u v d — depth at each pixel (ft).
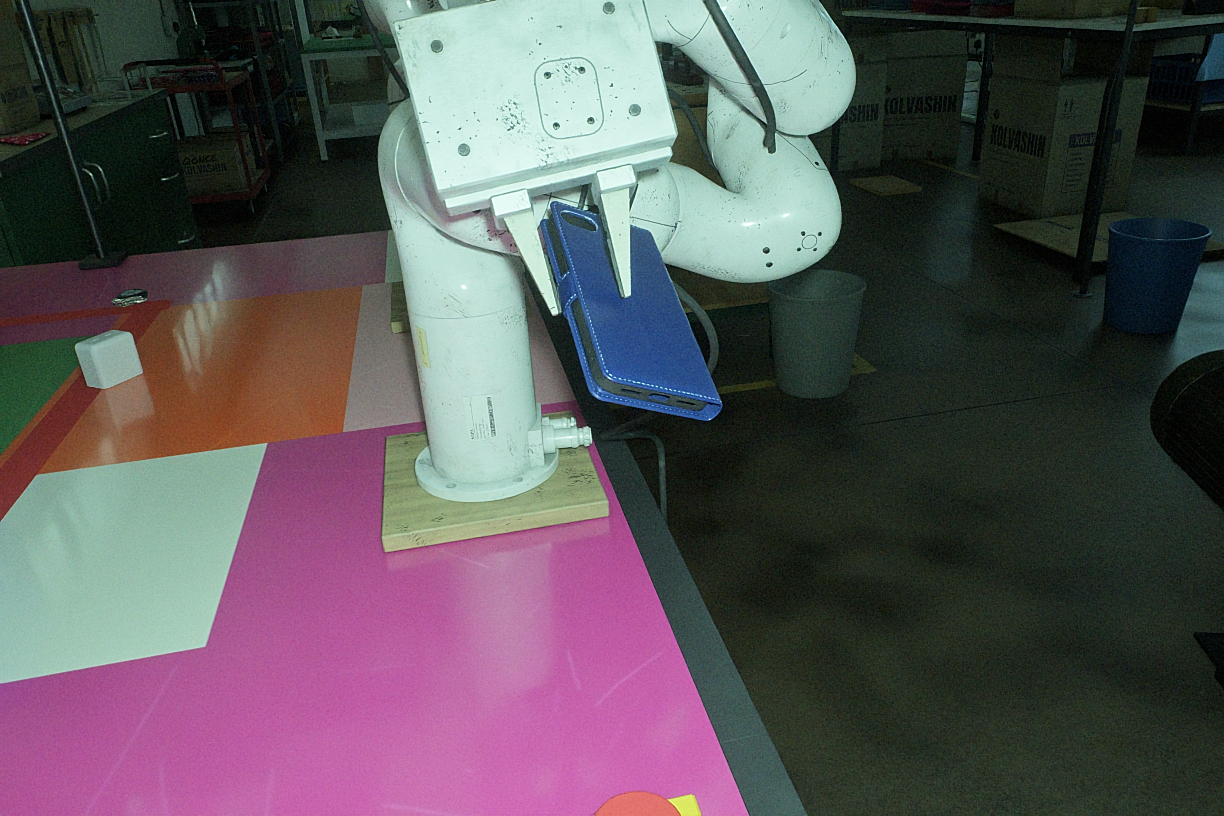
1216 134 20.529
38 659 2.070
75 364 3.739
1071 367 9.762
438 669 1.958
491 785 1.670
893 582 6.577
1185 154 18.884
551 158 1.524
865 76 18.713
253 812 1.649
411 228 2.287
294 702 1.894
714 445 8.607
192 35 19.830
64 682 1.995
